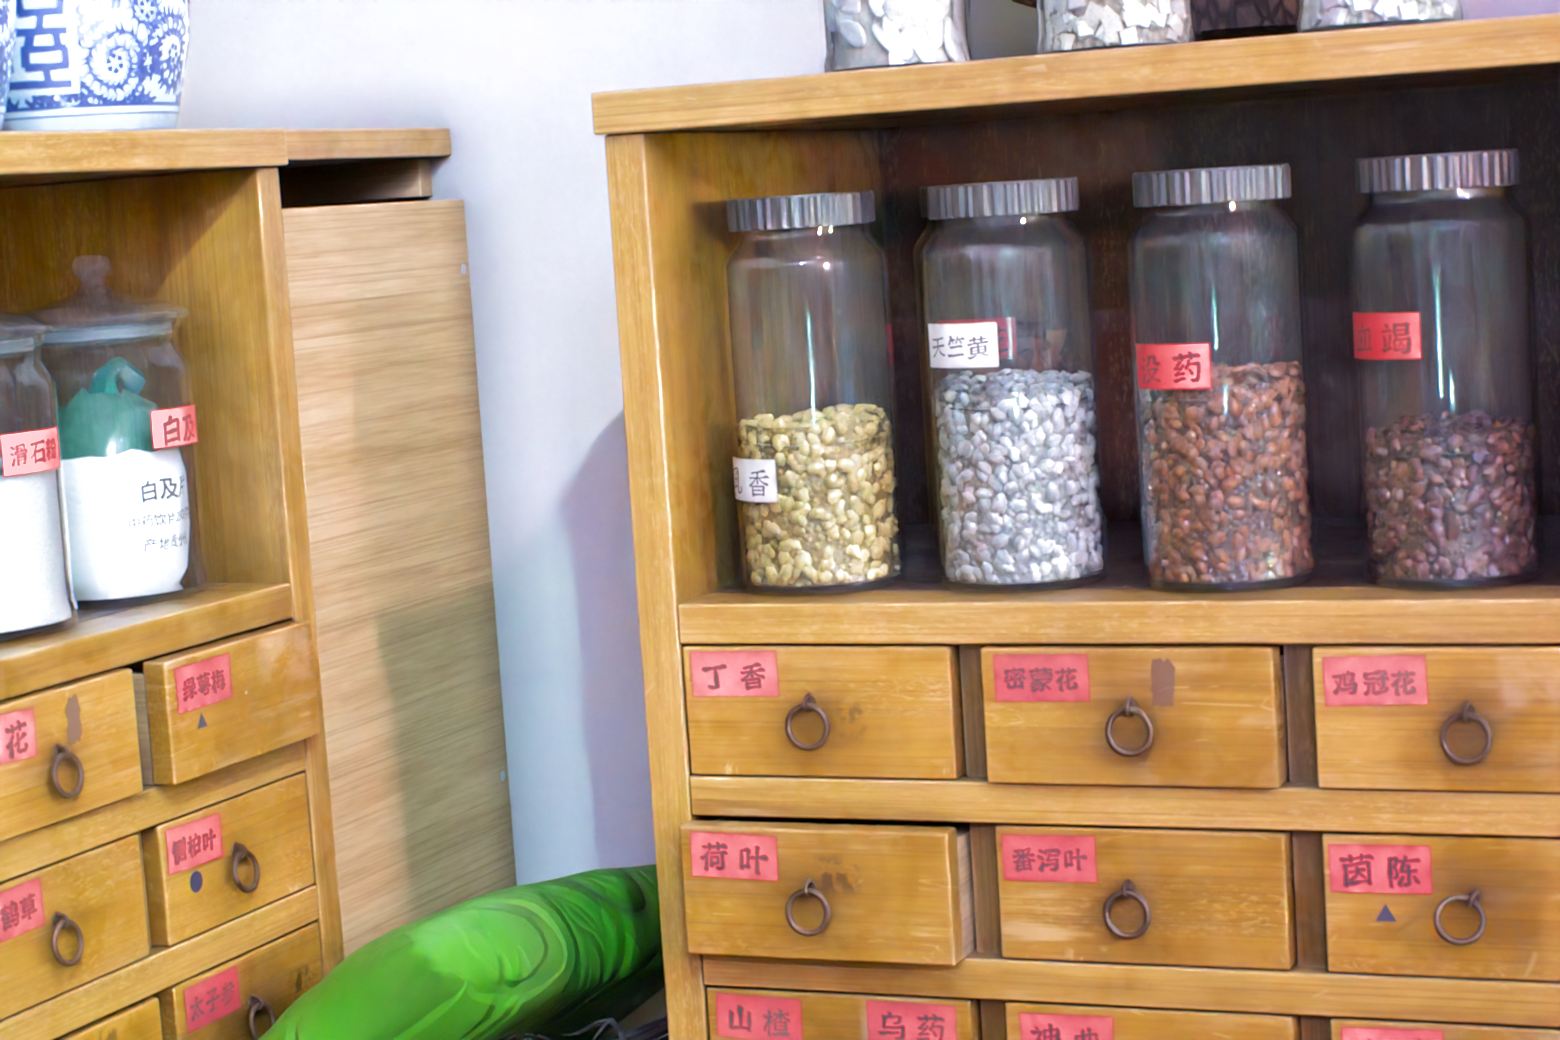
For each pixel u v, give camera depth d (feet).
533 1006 6.399
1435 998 5.471
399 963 5.979
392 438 7.216
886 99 5.651
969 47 6.969
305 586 6.842
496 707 7.665
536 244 7.490
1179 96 5.857
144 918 6.260
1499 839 5.389
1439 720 5.390
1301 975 5.569
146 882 6.344
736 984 6.048
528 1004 6.359
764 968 6.018
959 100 5.593
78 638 6.074
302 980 6.809
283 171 7.690
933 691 5.794
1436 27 5.224
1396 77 5.469
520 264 7.516
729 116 5.785
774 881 5.904
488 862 7.614
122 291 6.875
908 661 5.807
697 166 6.115
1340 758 5.473
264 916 6.669
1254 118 6.665
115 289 6.882
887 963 5.907
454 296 7.500
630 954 6.766
